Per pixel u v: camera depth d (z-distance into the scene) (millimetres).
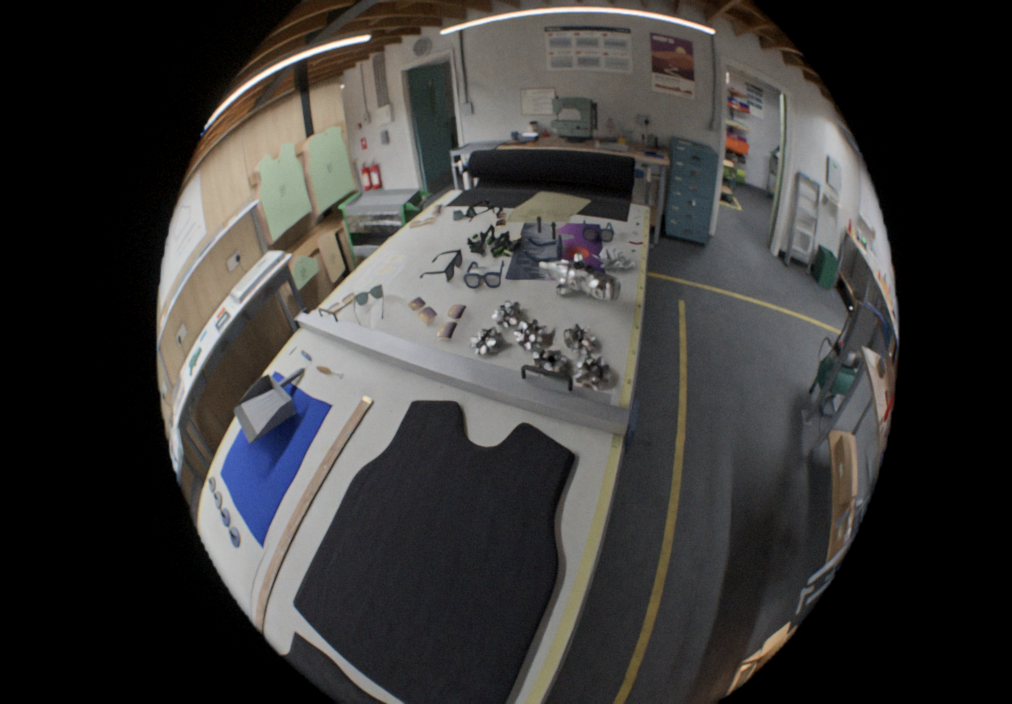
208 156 800
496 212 1611
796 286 2511
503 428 727
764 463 1356
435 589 462
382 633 377
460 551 520
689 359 1987
